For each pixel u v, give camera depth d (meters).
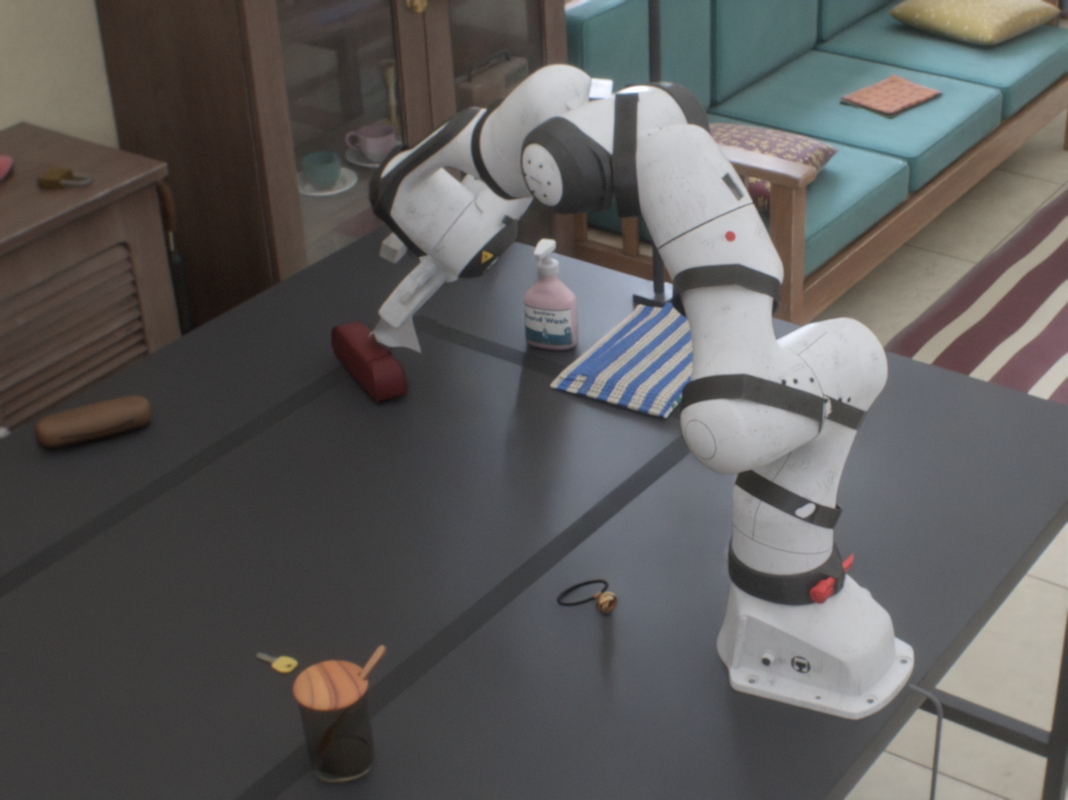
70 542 2.181
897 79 4.616
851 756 1.854
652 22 2.502
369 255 2.870
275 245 3.069
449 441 2.385
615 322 2.673
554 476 2.312
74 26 3.020
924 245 4.708
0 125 2.944
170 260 3.052
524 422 2.427
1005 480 2.304
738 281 1.767
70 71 3.041
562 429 2.411
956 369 4.132
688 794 1.806
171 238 3.042
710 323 1.787
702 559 2.155
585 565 2.145
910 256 4.652
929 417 2.439
